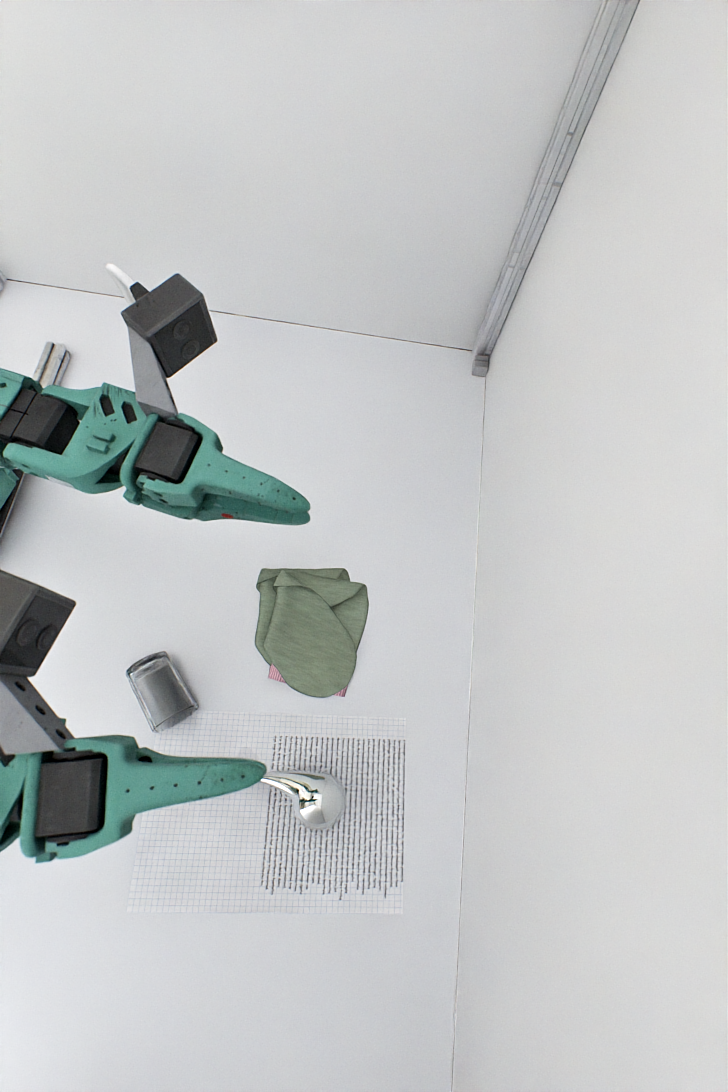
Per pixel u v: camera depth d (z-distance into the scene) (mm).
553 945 299
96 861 473
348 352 687
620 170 352
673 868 209
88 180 539
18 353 640
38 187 552
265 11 399
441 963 472
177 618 552
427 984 466
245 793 503
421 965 470
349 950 469
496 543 533
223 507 334
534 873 337
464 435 662
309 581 561
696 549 221
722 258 230
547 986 300
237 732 520
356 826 503
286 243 583
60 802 233
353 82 435
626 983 229
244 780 255
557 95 429
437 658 564
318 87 441
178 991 448
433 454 648
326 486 620
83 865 471
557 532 376
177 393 643
